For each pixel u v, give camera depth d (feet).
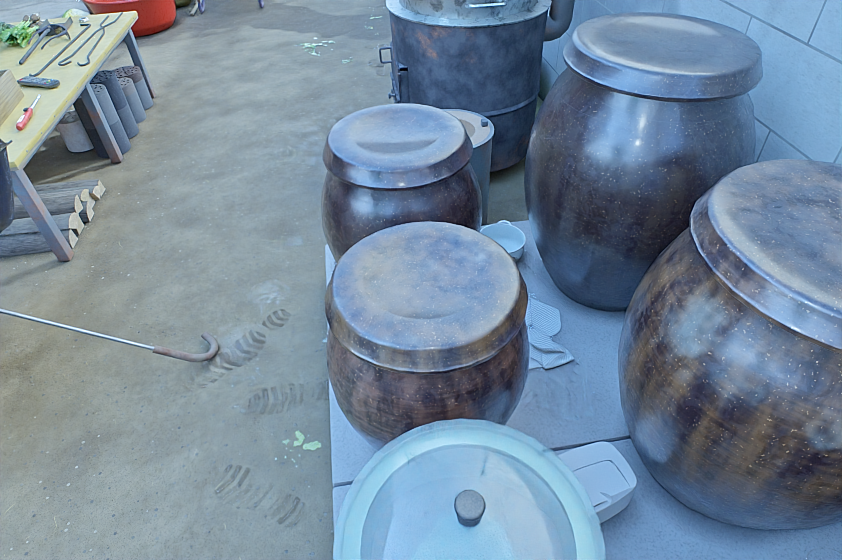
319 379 4.830
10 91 5.986
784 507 2.472
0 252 6.215
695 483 2.751
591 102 3.492
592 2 6.665
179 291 5.719
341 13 12.739
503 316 2.716
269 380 4.824
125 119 8.158
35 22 8.175
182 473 4.183
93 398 4.729
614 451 3.342
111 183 7.396
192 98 9.384
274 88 9.599
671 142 3.300
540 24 5.983
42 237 6.244
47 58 7.192
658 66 3.180
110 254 6.242
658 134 3.306
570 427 3.831
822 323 2.006
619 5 6.026
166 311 5.512
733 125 3.363
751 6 4.069
